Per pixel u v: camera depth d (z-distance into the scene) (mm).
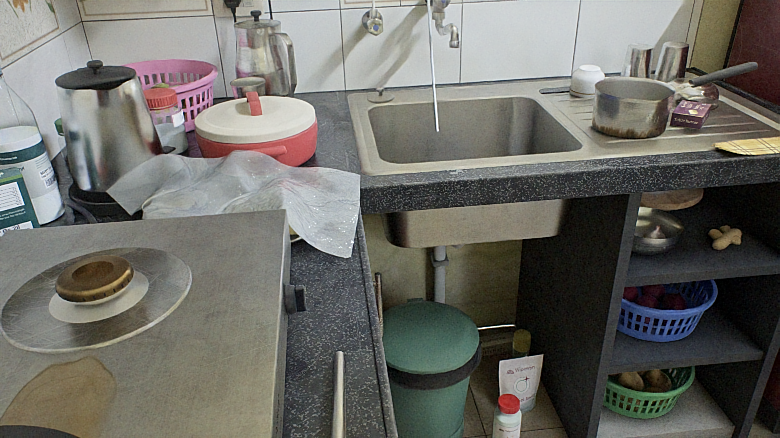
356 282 816
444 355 1413
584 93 1469
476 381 1795
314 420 608
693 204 1488
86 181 994
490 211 1227
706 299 1599
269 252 732
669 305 1527
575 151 1177
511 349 1889
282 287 680
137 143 995
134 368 562
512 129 1528
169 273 698
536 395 1740
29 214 904
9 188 875
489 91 1528
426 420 1495
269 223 796
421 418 1492
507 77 1612
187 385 540
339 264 856
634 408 1572
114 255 737
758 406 1495
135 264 717
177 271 701
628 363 1398
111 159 978
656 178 1122
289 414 615
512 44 1572
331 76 1560
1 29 1073
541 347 1764
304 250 892
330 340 713
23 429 440
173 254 729
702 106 1304
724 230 1394
